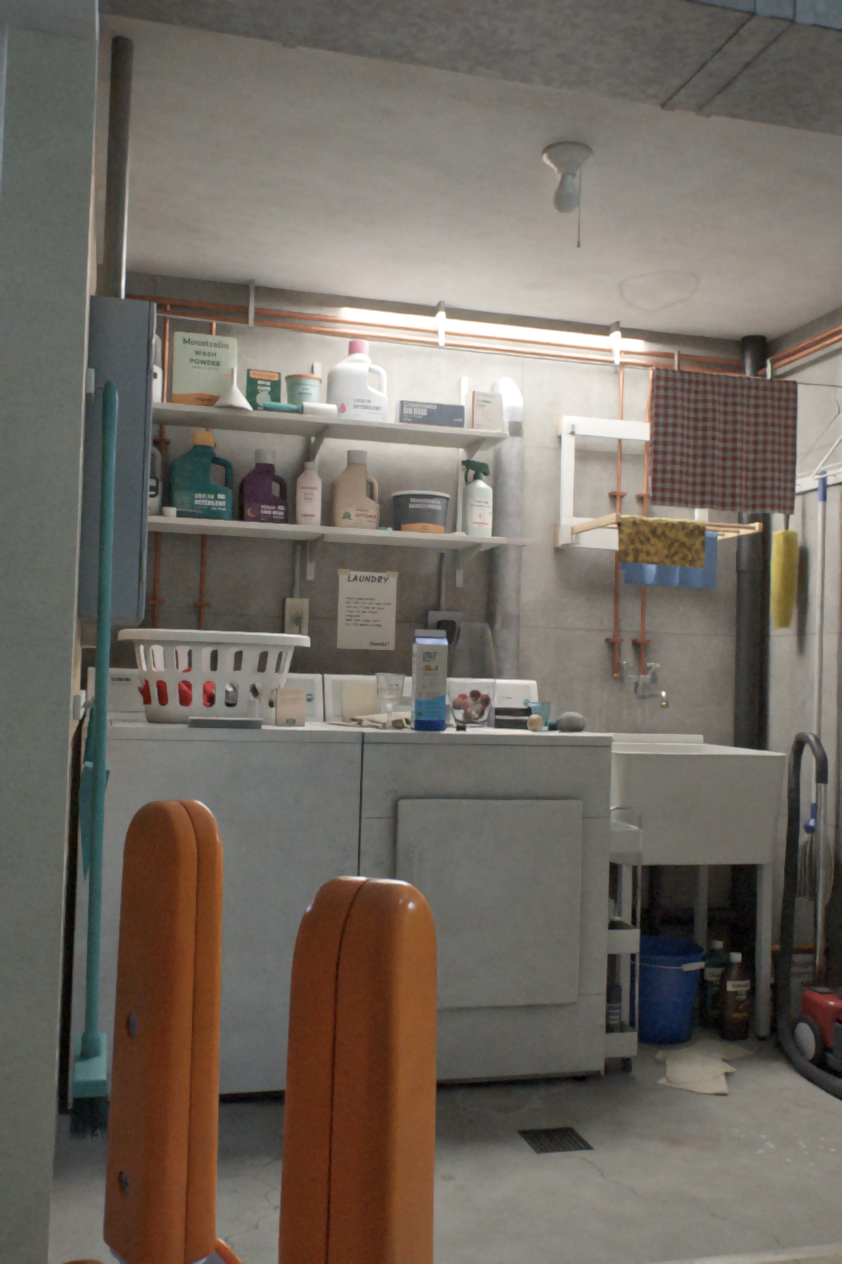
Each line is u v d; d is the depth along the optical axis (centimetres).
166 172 293.6
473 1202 239.6
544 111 256.5
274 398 357.5
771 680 411.5
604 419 400.0
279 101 255.6
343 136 271.2
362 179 294.3
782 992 344.5
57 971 189.8
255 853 290.8
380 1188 14.8
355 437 374.9
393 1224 14.9
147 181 299.3
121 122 230.5
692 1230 230.1
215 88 250.7
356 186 298.6
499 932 303.6
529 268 354.1
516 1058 307.0
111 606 219.7
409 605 387.2
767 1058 338.7
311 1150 15.1
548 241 332.0
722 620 416.3
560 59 201.7
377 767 299.7
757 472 311.7
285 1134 15.3
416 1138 15.7
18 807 188.9
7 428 190.2
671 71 204.6
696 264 346.7
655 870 376.8
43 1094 188.7
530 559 398.5
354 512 363.0
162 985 23.9
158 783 285.3
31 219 192.0
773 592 395.4
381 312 387.6
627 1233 228.1
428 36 195.7
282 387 378.5
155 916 24.1
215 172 292.8
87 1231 222.4
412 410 362.3
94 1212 230.3
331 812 296.0
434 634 312.8
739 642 411.7
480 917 302.5
